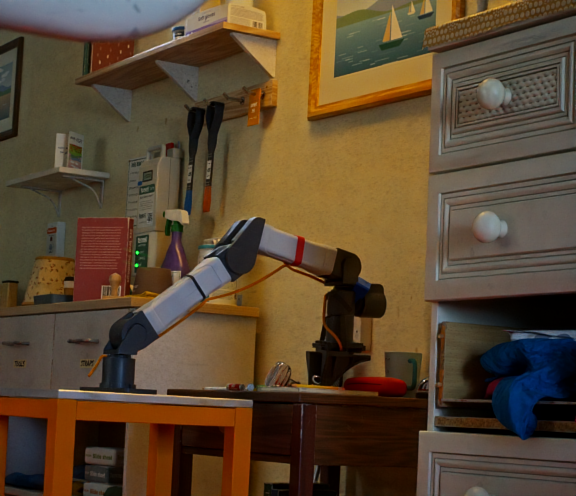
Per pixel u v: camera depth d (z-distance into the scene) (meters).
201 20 3.960
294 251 3.073
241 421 2.856
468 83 2.416
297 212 3.749
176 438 3.232
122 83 4.521
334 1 3.681
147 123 4.502
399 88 3.408
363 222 3.504
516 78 2.318
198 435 3.157
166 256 4.063
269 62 3.895
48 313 4.070
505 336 2.500
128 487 3.604
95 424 4.515
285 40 3.874
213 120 4.045
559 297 2.599
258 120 3.869
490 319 2.517
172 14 0.711
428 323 3.261
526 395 2.199
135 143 4.558
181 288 2.954
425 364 3.256
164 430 3.100
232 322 3.782
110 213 4.661
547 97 2.253
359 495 3.416
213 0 4.087
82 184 4.688
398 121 3.423
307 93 3.761
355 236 3.526
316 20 3.723
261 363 3.828
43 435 4.425
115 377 2.876
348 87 3.595
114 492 3.688
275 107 3.885
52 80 5.151
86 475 3.902
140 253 4.262
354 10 3.603
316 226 3.671
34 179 4.771
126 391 2.805
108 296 3.888
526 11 2.293
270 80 3.884
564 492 2.142
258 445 2.952
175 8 0.710
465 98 2.421
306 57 3.780
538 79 2.275
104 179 4.703
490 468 2.285
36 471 4.407
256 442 2.959
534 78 2.283
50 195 5.072
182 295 2.954
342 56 3.629
